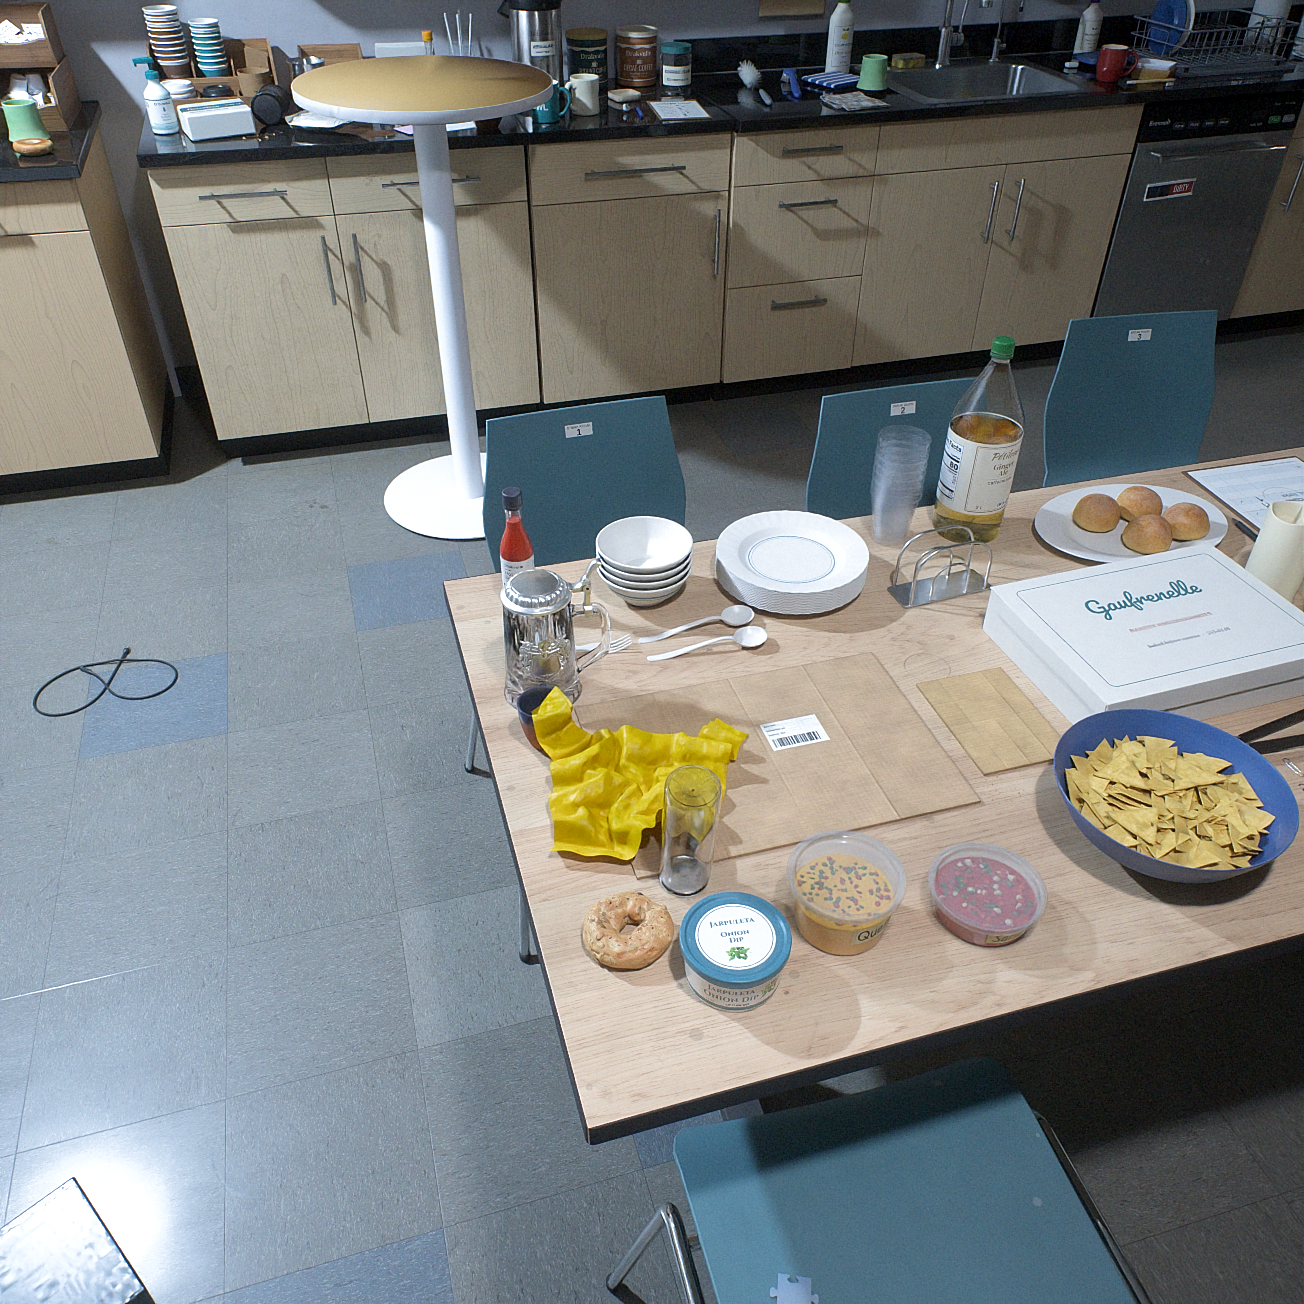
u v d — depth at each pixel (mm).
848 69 3705
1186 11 3704
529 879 1228
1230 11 4108
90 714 2555
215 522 3210
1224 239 3965
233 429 3362
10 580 2970
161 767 2422
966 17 3863
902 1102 1341
